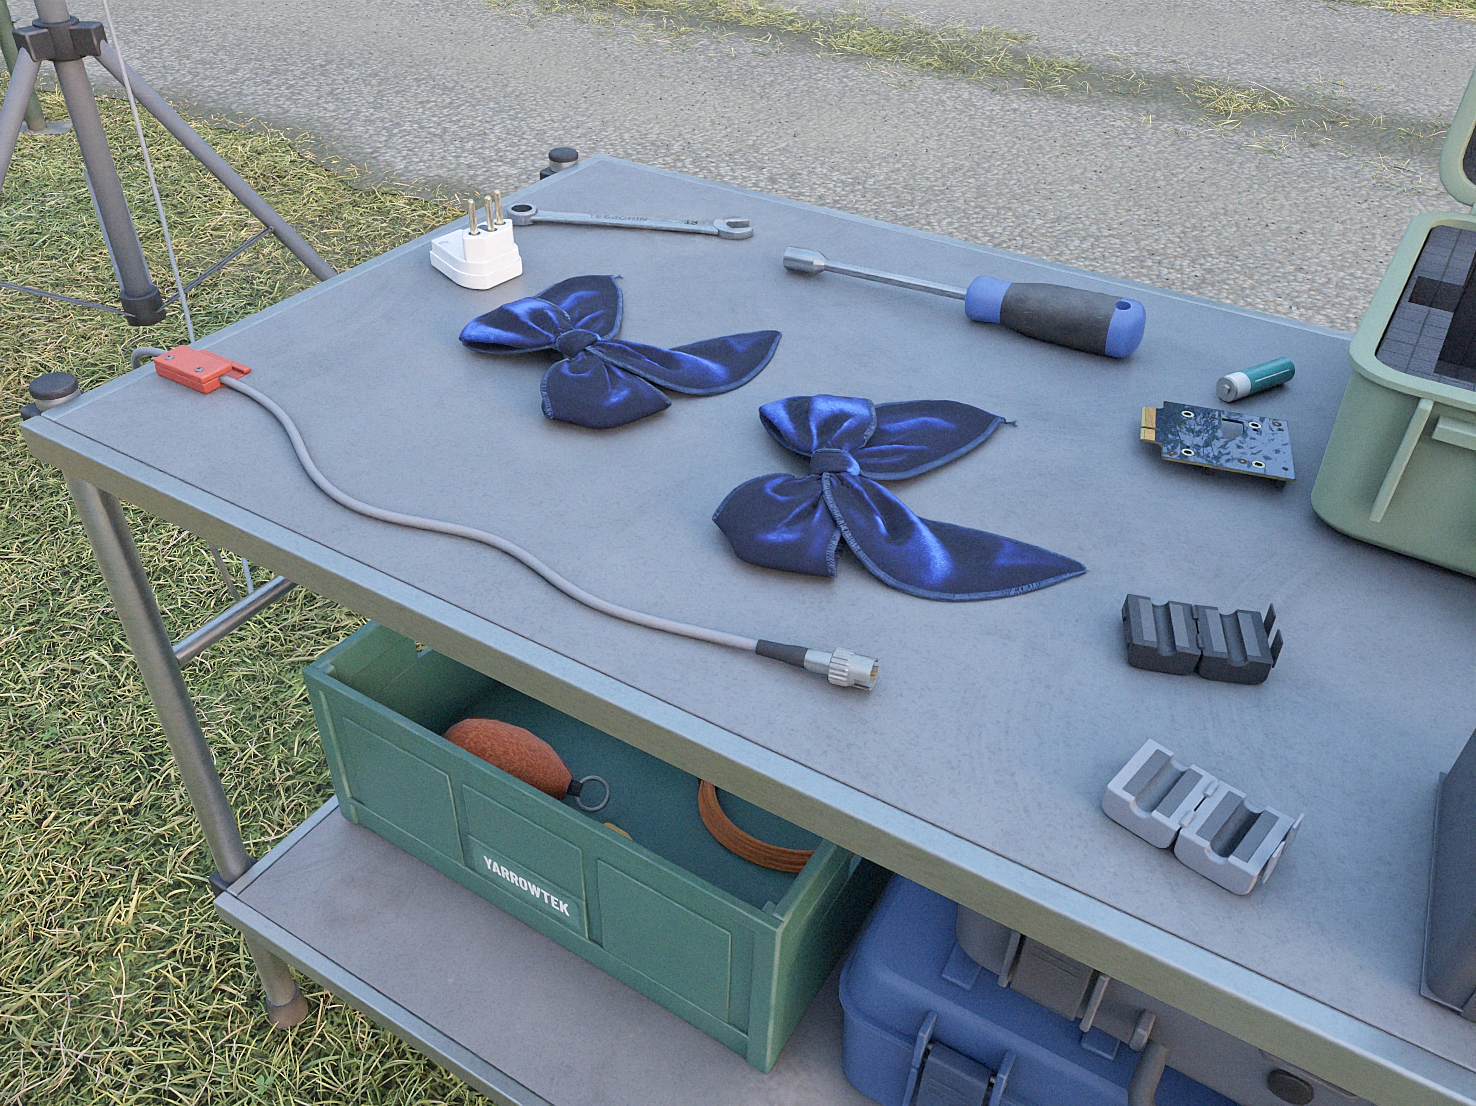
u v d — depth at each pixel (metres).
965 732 0.435
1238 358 0.678
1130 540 0.534
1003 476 0.573
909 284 0.720
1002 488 0.565
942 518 0.544
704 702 0.445
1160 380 0.655
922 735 0.433
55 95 2.884
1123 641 0.478
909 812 0.405
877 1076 0.702
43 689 1.274
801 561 0.499
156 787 1.167
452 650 0.484
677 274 0.753
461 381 0.636
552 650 0.467
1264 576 0.514
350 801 0.868
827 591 0.499
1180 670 0.460
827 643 0.473
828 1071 0.745
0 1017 0.969
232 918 0.831
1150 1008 0.579
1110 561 0.521
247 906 0.833
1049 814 0.405
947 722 0.439
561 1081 0.736
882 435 0.590
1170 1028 0.579
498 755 0.882
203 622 1.374
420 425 0.599
